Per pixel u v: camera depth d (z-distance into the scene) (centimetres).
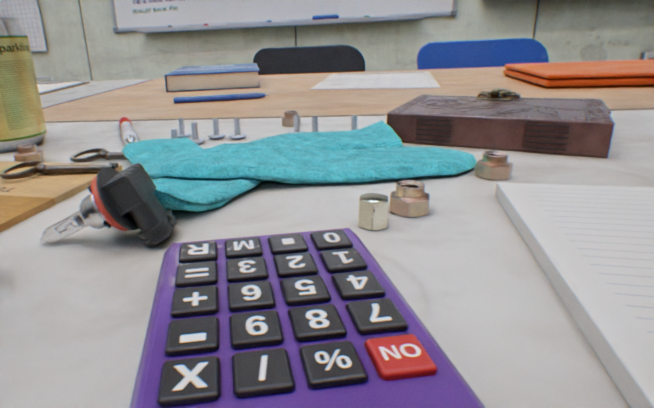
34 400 12.0
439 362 11.0
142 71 260.5
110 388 12.3
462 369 12.4
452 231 20.8
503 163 27.3
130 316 15.5
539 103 38.2
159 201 22.5
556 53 230.3
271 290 14.2
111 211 19.3
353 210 23.8
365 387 10.3
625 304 13.6
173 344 11.7
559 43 228.7
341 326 12.2
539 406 11.1
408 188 22.4
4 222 23.2
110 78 264.3
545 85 64.6
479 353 13.0
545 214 20.2
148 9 247.4
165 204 22.8
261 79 99.2
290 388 10.2
